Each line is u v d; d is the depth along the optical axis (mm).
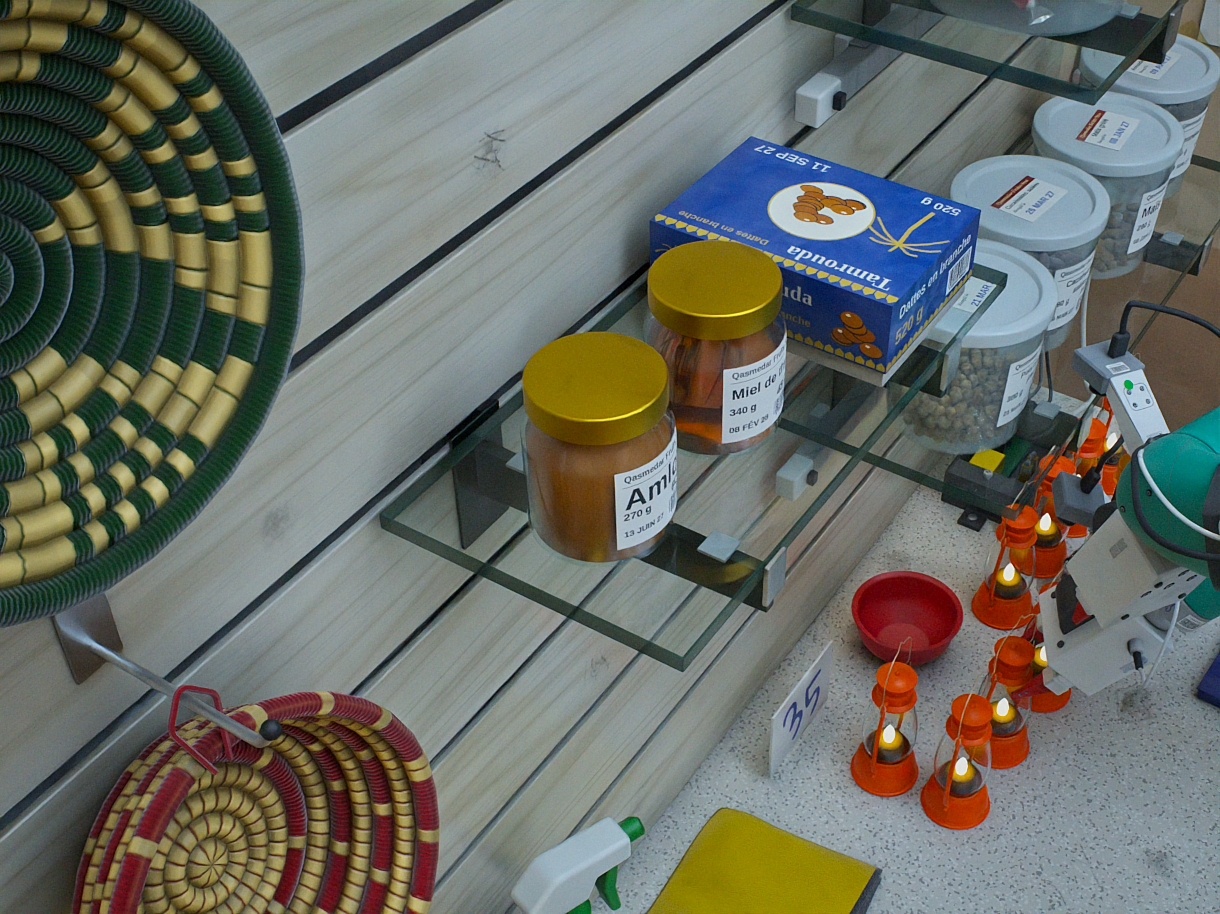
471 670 924
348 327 727
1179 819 1302
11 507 521
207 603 693
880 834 1286
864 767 1311
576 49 786
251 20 592
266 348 581
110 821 640
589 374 713
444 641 884
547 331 860
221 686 723
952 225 873
